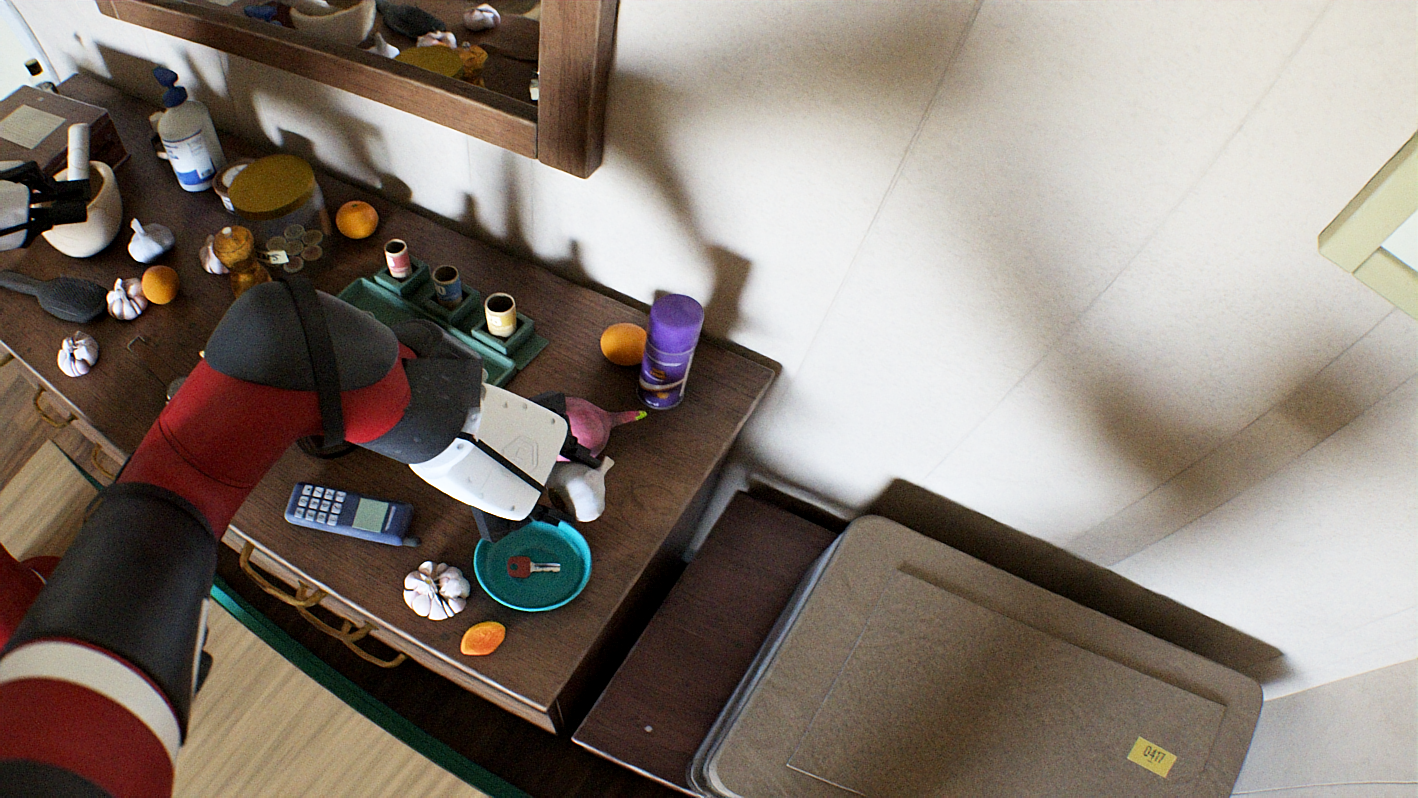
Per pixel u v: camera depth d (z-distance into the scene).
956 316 0.764
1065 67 0.505
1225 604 0.948
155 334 0.860
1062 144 0.559
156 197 0.965
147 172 0.987
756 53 0.614
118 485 0.410
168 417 0.476
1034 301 0.702
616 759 0.987
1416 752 0.749
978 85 0.552
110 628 0.278
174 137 0.875
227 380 0.468
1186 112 0.484
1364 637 0.853
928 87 0.573
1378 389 0.569
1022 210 0.628
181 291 0.895
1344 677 0.954
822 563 1.016
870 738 0.850
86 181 0.672
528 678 0.733
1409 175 0.397
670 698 1.039
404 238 0.975
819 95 0.624
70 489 0.853
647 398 0.886
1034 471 0.908
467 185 0.930
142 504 0.400
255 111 0.989
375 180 1.006
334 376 0.491
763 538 1.175
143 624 0.300
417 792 0.755
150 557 0.351
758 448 1.148
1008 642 0.927
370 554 0.772
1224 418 0.699
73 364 0.795
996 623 0.938
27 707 0.215
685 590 1.120
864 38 0.561
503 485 0.651
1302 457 0.681
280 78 0.901
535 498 0.682
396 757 0.772
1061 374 0.761
